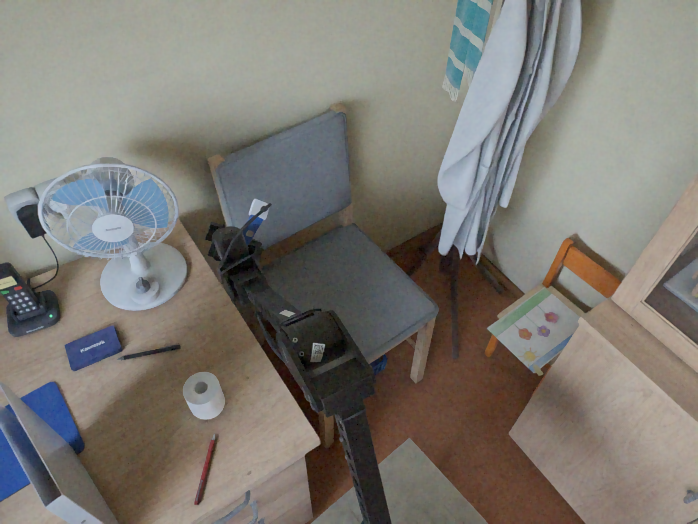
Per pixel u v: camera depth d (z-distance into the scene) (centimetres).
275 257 192.3
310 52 141.7
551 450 161.7
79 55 109.8
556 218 188.0
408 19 153.3
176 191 147.2
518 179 195.7
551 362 175.7
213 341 124.5
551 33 119.7
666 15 128.6
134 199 107.4
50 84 110.3
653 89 139.0
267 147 144.4
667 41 131.0
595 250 179.1
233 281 103.5
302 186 159.3
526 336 181.5
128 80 119.0
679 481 121.5
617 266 174.1
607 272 170.2
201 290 133.5
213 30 122.5
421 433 188.5
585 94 156.7
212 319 128.3
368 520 76.8
